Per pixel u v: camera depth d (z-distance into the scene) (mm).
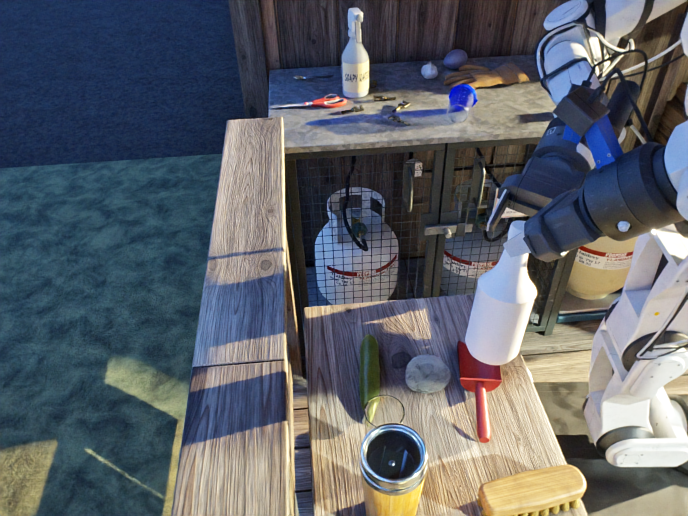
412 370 1000
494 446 911
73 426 1916
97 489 1747
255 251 1030
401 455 719
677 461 1466
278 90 1785
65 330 2244
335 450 912
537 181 808
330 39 1866
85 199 2921
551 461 889
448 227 1743
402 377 1016
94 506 1707
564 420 1677
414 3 1814
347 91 1719
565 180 806
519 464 887
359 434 933
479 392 952
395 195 2284
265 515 669
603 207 612
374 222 2130
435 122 1605
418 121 1612
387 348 1067
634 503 1487
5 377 2077
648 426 1453
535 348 2103
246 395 796
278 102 1722
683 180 534
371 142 1535
